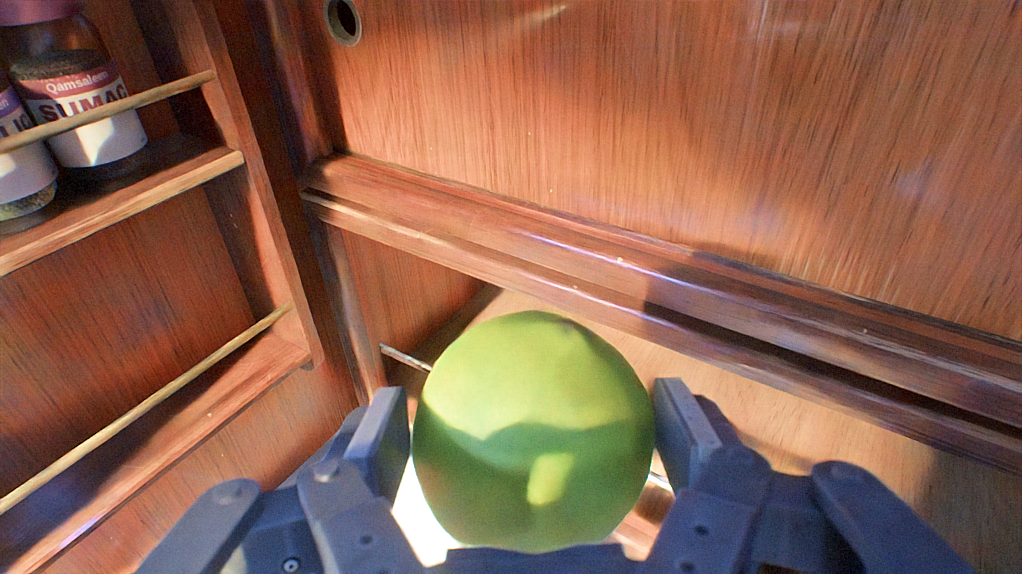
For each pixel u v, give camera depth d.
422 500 0.534
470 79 0.333
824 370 0.279
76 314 0.352
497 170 0.358
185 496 0.462
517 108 0.326
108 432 0.329
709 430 0.134
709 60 0.257
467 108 0.345
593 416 0.142
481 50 0.319
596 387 0.147
